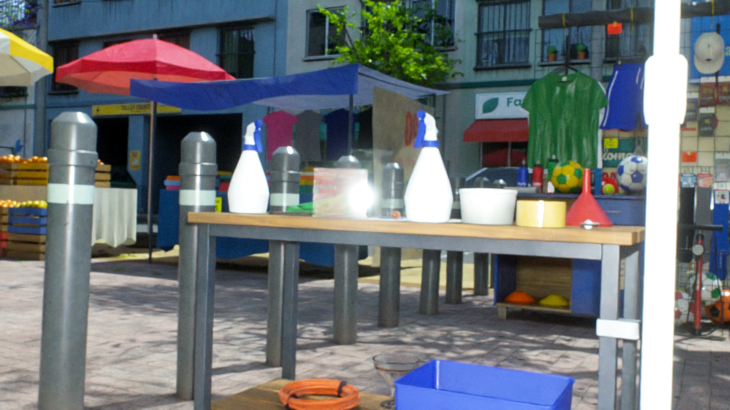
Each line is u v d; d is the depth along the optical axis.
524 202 1.345
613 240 1.236
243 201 1.708
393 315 3.911
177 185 6.995
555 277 4.633
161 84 6.760
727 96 4.495
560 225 1.334
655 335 0.780
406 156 7.141
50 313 1.897
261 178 1.734
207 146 2.395
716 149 4.603
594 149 4.761
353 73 5.888
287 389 1.775
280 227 1.563
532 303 4.334
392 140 6.867
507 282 4.552
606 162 4.909
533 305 4.279
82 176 1.912
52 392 1.896
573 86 4.826
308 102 7.195
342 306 3.401
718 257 4.478
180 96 6.677
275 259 2.921
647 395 0.784
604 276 1.254
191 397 2.397
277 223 1.551
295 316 2.009
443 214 1.449
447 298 4.937
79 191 1.907
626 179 4.019
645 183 3.995
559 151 4.856
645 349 0.789
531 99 4.961
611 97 4.725
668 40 0.782
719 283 4.146
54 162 1.890
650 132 0.792
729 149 4.490
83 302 1.935
